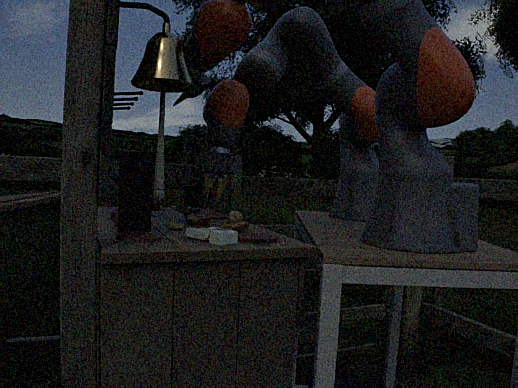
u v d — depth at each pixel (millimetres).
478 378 2145
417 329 2138
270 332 815
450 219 905
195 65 1072
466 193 913
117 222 967
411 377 2148
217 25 963
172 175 1645
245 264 786
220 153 1239
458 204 911
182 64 787
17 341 1456
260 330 806
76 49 658
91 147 677
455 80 837
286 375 836
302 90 14034
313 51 1365
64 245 670
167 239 828
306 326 1942
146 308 718
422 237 868
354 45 13704
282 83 13852
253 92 1344
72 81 659
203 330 761
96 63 671
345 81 1423
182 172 1659
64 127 659
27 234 978
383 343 2136
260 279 800
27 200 966
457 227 901
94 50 669
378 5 845
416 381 2118
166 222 1084
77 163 670
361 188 1465
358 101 1418
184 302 744
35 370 2030
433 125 919
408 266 795
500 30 14182
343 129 1542
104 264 676
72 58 656
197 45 1026
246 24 978
